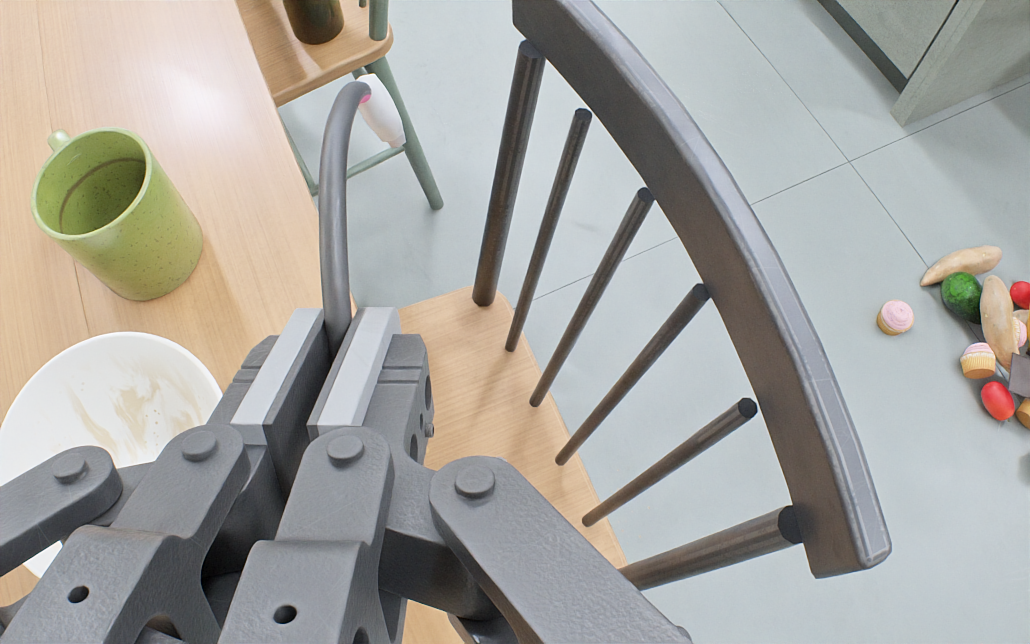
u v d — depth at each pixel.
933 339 1.277
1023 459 1.180
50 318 0.485
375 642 0.083
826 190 1.410
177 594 0.081
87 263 0.433
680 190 0.422
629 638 0.072
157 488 0.093
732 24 1.594
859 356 1.265
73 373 0.412
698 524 1.149
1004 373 1.248
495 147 1.452
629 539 1.141
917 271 1.335
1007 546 1.119
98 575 0.074
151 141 0.548
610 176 1.422
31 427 0.400
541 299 1.314
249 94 0.565
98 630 0.067
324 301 0.129
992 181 1.423
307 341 0.125
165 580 0.079
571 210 1.391
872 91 1.517
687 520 1.152
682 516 1.155
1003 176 1.429
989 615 1.073
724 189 0.390
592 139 1.459
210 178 0.532
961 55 1.292
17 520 0.087
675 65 1.541
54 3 0.620
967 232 1.371
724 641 1.074
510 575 0.080
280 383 0.115
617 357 1.268
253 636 0.067
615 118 0.464
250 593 0.072
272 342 0.133
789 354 0.355
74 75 0.580
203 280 0.497
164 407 0.436
